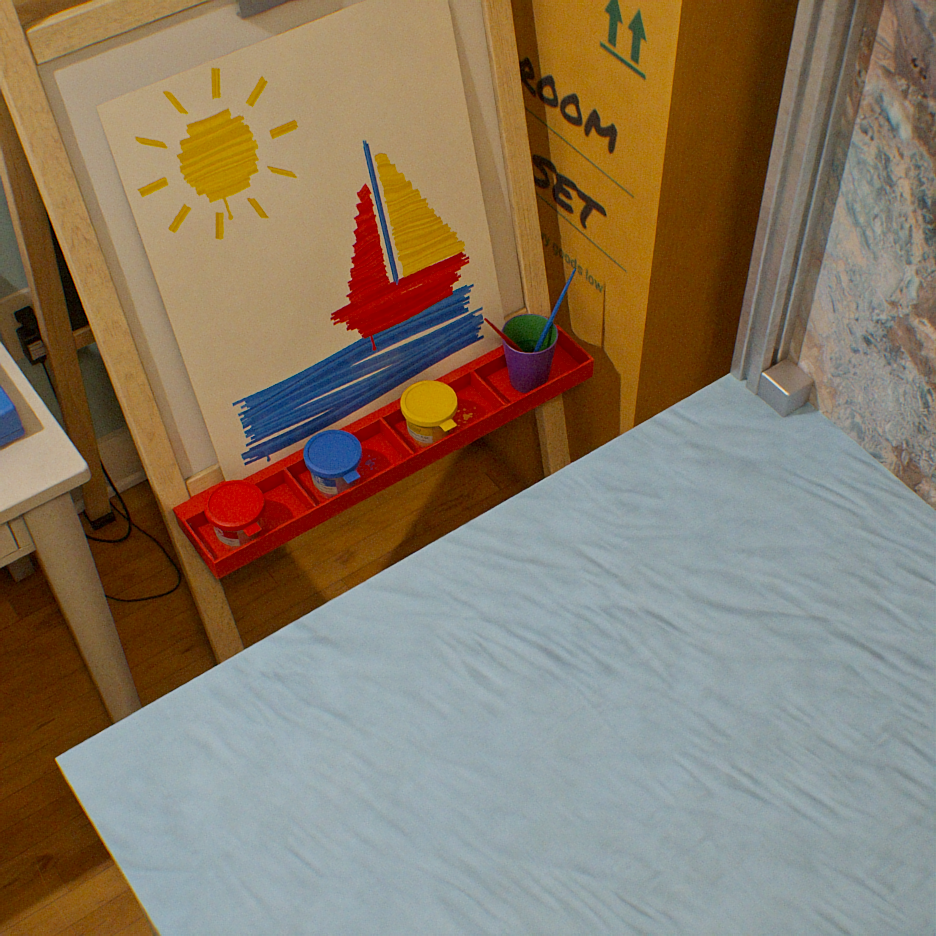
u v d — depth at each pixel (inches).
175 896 46.23
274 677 51.33
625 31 61.94
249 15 58.52
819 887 46.25
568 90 67.80
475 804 48.17
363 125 64.51
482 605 53.20
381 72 63.81
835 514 55.75
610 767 49.00
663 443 58.08
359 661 51.72
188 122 59.74
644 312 71.48
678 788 48.48
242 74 60.13
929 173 47.75
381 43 63.15
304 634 52.46
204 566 71.36
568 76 67.25
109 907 76.27
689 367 77.41
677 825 47.64
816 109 48.62
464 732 49.88
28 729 83.02
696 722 50.06
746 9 60.61
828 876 46.49
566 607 53.12
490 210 71.30
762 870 46.63
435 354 72.87
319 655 51.89
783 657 51.69
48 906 76.33
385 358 71.18
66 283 71.33
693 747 49.45
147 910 45.94
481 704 50.57
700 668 51.43
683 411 59.16
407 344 71.56
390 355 71.27
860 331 54.54
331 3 60.97
